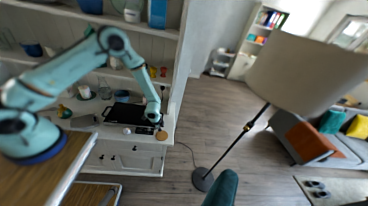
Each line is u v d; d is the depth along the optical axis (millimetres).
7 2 509
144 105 1028
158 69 926
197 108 2451
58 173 448
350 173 1978
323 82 393
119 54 458
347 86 390
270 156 1914
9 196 377
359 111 1903
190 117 2215
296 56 406
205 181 1421
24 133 398
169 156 1587
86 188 1067
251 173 1636
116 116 884
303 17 3071
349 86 391
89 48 407
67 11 538
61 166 466
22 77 353
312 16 3058
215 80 3617
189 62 954
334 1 2860
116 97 998
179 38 614
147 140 836
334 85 389
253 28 3193
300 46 393
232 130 2181
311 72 394
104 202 853
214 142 1902
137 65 528
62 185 426
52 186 417
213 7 2442
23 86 356
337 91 402
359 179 1904
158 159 1062
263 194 1462
